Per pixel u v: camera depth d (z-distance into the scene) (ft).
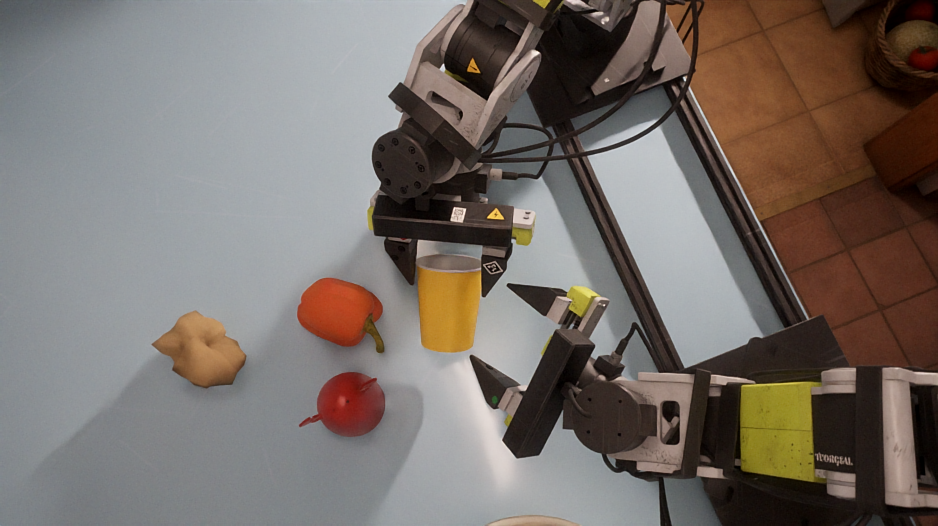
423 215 1.905
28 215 2.714
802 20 5.989
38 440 2.510
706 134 2.660
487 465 2.454
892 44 5.545
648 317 2.498
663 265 2.611
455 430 2.485
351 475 2.456
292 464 2.470
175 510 2.442
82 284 2.643
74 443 2.504
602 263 2.618
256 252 2.658
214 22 2.897
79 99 2.827
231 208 2.702
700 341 2.540
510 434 1.975
